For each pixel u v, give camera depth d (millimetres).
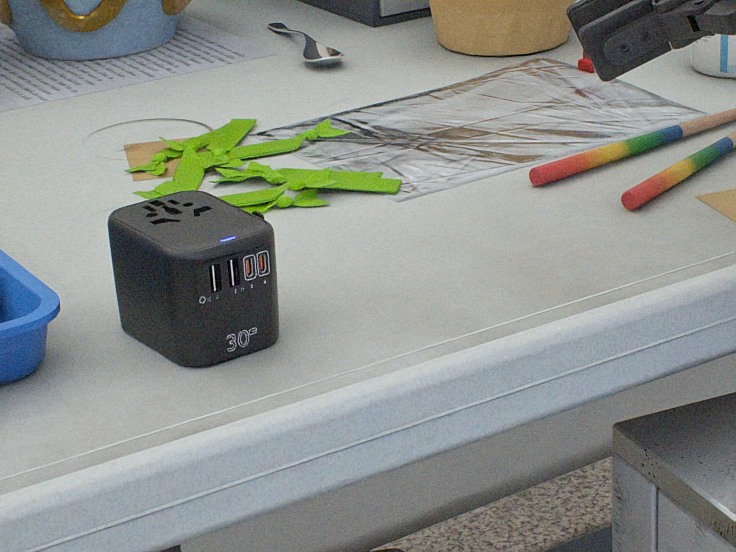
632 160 1036
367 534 1940
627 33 937
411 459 803
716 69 1172
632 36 938
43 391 794
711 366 2166
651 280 874
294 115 1148
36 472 725
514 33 1235
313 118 1140
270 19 1376
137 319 830
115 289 844
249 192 1001
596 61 950
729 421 896
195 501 747
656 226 939
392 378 790
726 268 883
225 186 1030
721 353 887
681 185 994
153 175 1053
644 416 905
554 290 868
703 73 1182
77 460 733
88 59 1291
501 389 817
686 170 994
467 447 1987
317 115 1146
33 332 794
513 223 953
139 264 812
